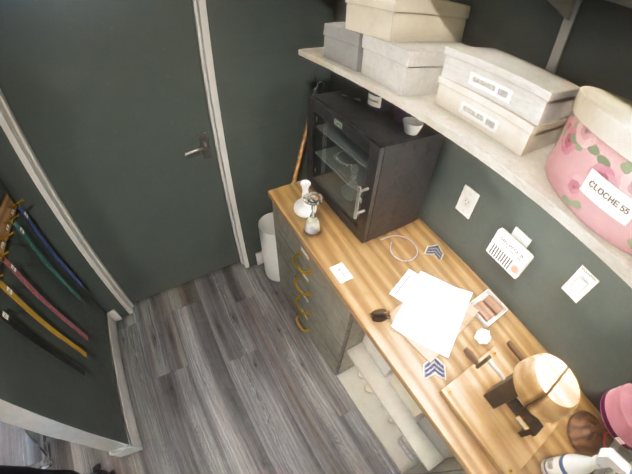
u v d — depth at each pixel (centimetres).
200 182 166.0
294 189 144.1
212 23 106.2
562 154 44.6
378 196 104.3
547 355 59.9
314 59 95.1
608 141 33.5
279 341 186.2
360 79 79.3
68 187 124.5
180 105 131.0
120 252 166.2
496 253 95.3
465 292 104.3
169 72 117.8
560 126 57.0
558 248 76.4
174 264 195.8
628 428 48.7
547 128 52.4
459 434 72.8
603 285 65.2
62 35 83.6
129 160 134.9
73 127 109.2
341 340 127.5
